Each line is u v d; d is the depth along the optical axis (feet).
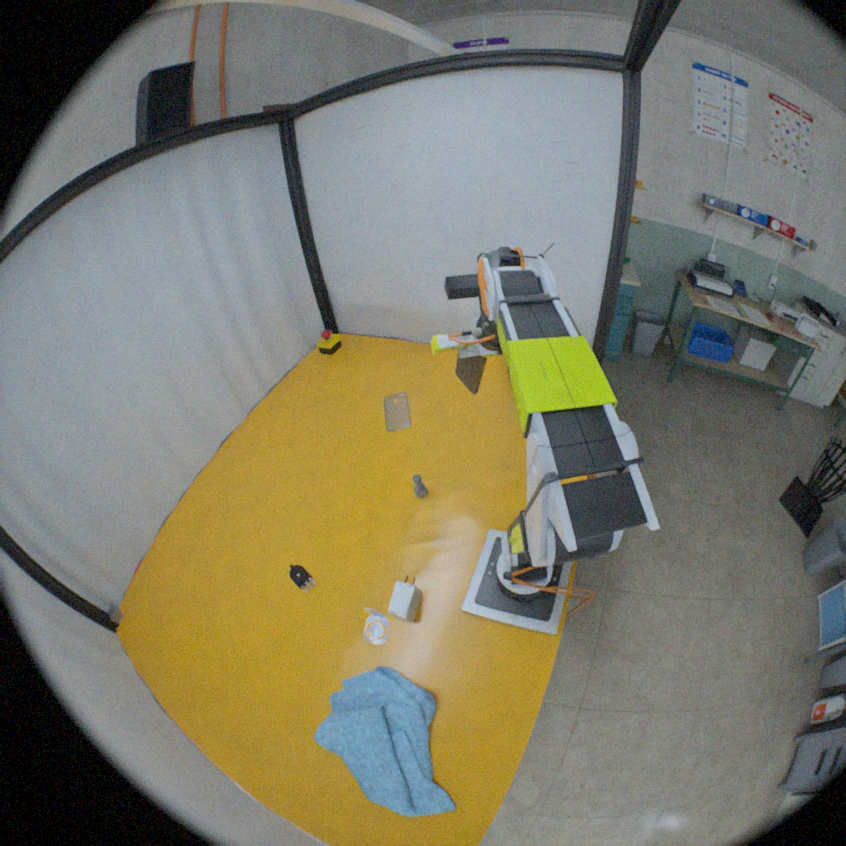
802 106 2.253
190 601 1.471
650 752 2.085
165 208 1.410
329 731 0.977
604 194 2.124
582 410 0.728
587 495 0.594
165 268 1.646
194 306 2.083
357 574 1.861
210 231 1.987
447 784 0.846
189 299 2.004
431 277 3.214
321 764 0.834
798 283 5.875
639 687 2.968
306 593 1.722
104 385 1.281
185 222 1.679
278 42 2.077
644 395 7.410
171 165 1.247
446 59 1.499
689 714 2.393
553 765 2.238
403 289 3.408
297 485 2.372
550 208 2.377
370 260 3.264
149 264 1.476
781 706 1.718
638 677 3.092
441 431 2.793
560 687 3.176
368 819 0.557
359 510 2.227
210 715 0.835
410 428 2.827
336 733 0.972
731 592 3.729
